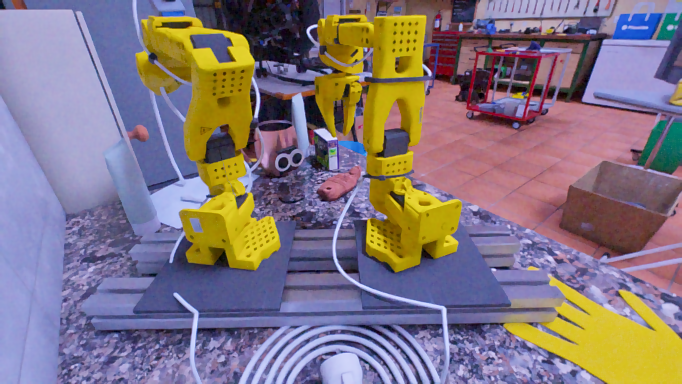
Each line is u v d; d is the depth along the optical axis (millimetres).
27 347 259
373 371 289
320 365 295
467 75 4483
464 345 309
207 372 292
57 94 495
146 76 408
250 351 310
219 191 390
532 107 3876
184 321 325
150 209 476
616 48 3939
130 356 308
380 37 297
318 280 335
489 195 2248
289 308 315
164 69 380
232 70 262
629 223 1595
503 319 324
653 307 344
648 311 337
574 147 3009
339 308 315
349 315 323
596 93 1291
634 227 1582
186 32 306
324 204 553
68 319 349
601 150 2927
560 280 382
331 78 452
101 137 552
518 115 3457
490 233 403
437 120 3907
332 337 315
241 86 284
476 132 3472
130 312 317
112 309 315
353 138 2587
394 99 327
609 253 1639
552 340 310
